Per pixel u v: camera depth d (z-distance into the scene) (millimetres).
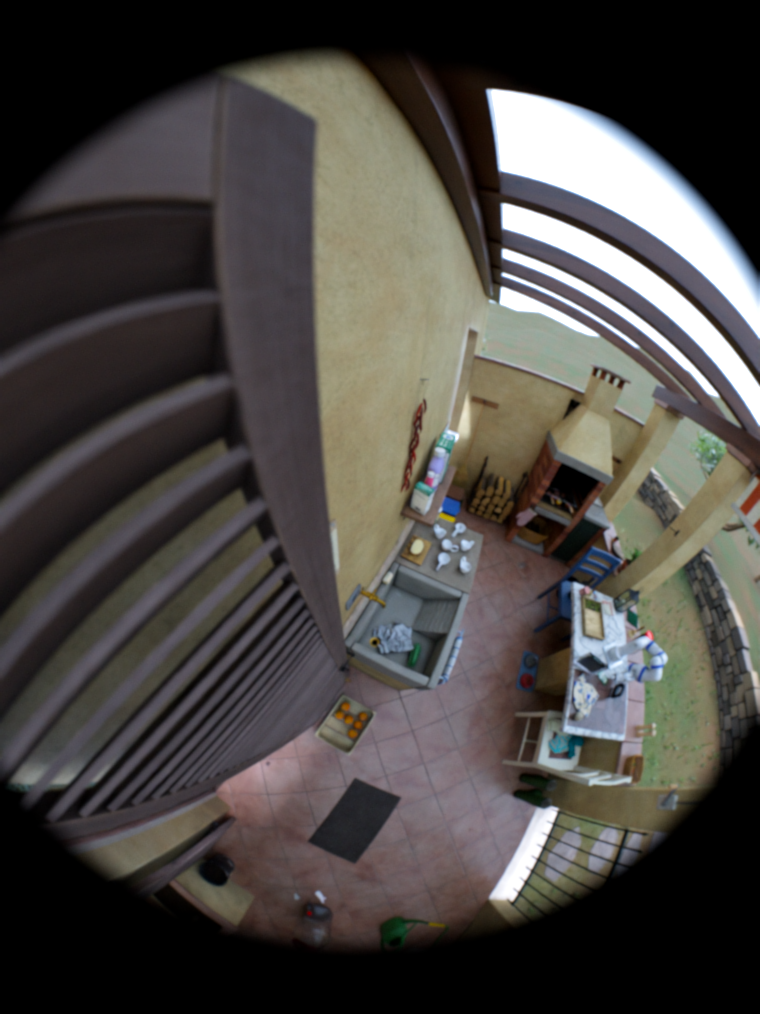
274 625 240
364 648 1082
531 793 571
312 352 128
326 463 402
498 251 786
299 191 52
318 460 185
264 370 106
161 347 65
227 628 159
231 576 151
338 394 351
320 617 341
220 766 214
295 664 337
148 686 171
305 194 56
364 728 1246
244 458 121
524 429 2268
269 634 230
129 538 74
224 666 166
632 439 1469
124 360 54
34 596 62
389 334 407
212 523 230
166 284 54
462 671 1577
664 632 1217
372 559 1021
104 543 66
